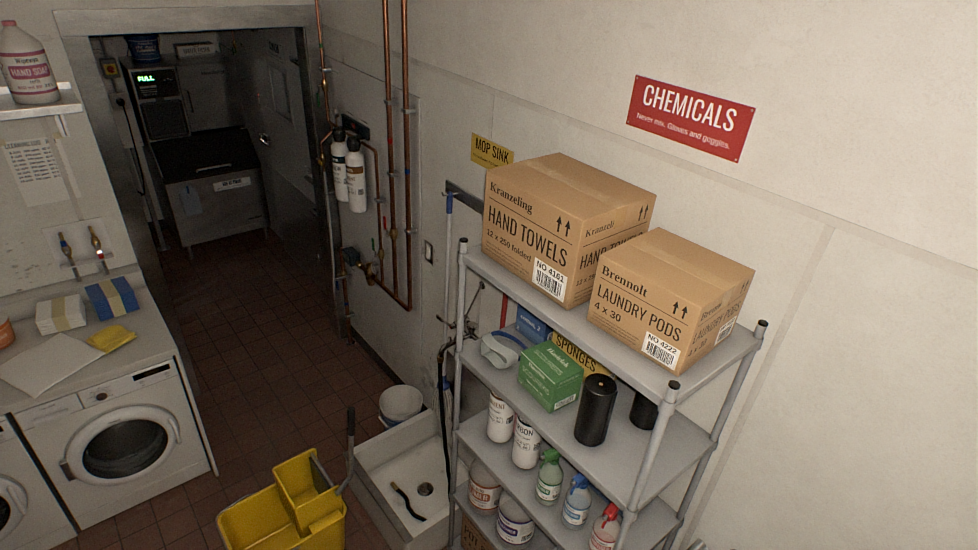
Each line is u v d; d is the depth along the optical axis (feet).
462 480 9.839
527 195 4.778
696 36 4.406
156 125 13.986
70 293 8.665
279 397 11.440
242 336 12.982
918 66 3.379
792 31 3.859
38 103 7.023
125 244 9.145
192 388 11.154
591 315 4.675
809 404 4.619
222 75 14.458
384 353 11.959
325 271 12.353
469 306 8.505
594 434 5.146
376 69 8.497
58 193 8.220
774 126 4.151
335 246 11.755
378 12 7.954
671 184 5.009
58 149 7.972
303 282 15.030
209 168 14.544
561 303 4.868
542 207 4.673
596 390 4.913
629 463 5.112
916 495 4.170
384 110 8.602
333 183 11.019
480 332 8.487
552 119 5.918
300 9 9.117
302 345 12.853
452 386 9.806
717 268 4.312
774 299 4.575
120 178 8.598
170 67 13.636
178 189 14.434
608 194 4.815
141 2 7.796
